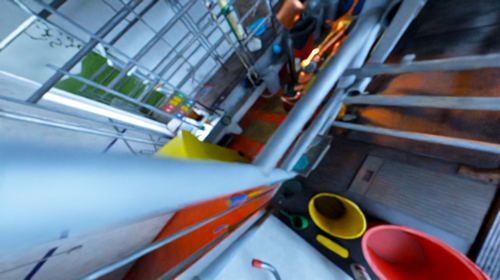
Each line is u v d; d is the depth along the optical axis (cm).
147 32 195.4
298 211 83.7
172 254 196.5
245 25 241.6
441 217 54.9
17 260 104.2
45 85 92.3
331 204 74.8
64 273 137.5
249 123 257.1
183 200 6.4
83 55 97.7
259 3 195.8
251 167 15.8
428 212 57.2
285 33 60.2
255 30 198.1
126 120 195.3
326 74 19.3
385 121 82.4
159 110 155.3
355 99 43.6
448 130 66.4
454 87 73.6
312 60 82.1
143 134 262.9
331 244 65.3
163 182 5.4
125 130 237.1
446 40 87.7
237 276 38.8
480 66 15.3
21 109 152.0
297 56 253.0
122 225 160.6
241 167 13.0
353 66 32.0
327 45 75.2
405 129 75.4
